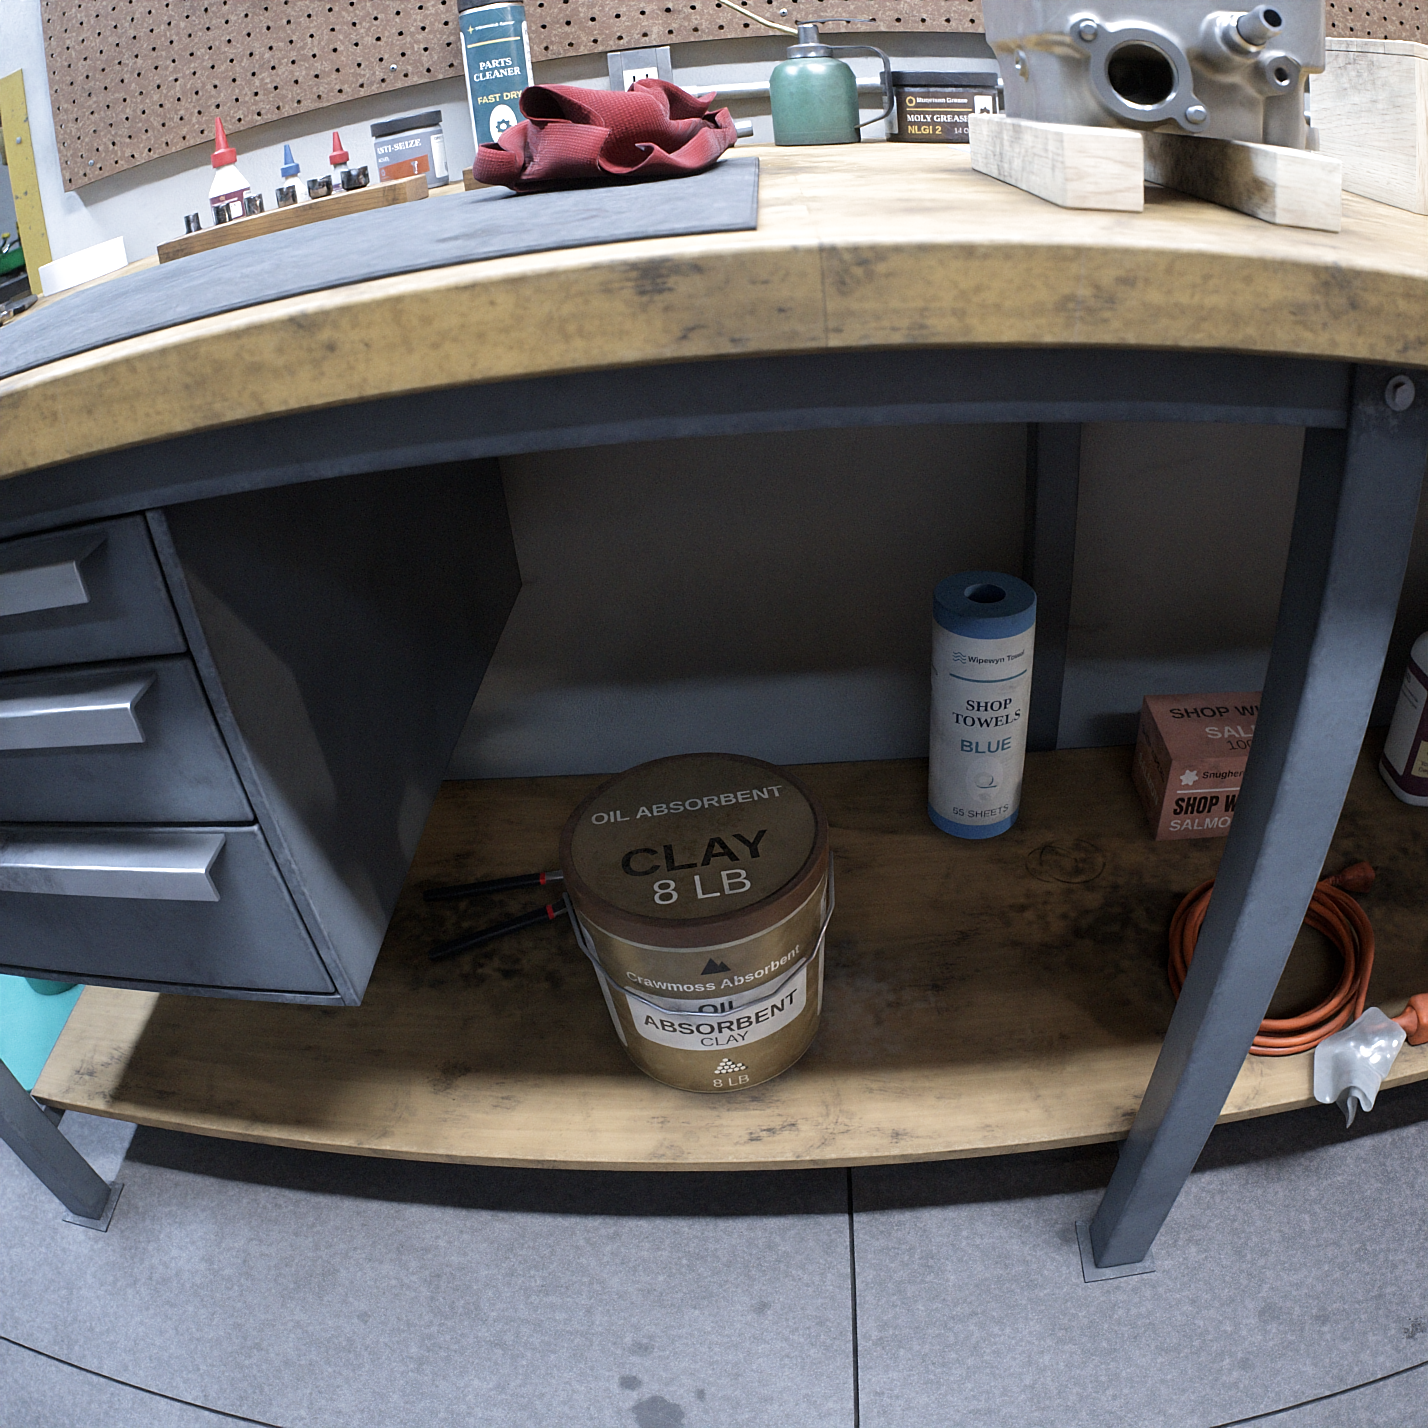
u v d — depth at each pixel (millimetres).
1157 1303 805
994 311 346
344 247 486
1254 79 386
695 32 879
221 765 538
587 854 830
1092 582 1240
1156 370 398
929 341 354
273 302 377
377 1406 778
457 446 431
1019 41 413
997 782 1091
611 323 355
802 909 798
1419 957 889
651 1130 860
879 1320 843
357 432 427
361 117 945
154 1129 1059
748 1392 791
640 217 405
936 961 995
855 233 342
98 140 912
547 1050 944
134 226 1000
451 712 890
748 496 1198
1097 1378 752
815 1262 905
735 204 416
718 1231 945
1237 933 577
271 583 570
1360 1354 694
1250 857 555
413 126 859
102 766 544
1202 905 951
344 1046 956
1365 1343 702
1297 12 350
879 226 356
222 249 704
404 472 792
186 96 894
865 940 1029
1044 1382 760
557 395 417
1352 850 1037
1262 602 1241
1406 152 529
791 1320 853
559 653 1327
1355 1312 735
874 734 1380
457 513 925
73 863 552
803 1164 827
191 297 437
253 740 542
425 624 834
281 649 581
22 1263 870
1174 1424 692
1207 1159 931
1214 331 342
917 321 350
